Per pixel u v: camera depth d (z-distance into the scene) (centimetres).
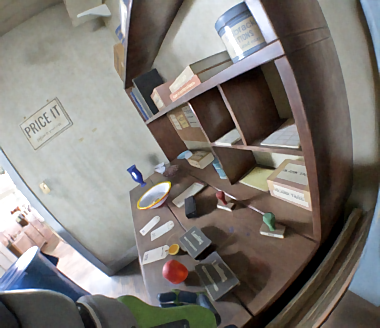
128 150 144.3
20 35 83.0
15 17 70.5
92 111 125.6
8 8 58.5
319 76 18.4
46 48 97.1
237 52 24.8
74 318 5.8
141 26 44.6
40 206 114.6
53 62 102.9
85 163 129.9
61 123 114.6
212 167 86.7
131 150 145.5
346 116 24.5
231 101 35.7
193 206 60.4
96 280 154.0
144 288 120.9
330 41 19.6
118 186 145.3
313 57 17.4
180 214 64.7
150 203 85.6
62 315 5.6
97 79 122.2
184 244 46.6
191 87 40.0
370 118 22.2
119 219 149.8
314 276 25.4
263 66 37.4
